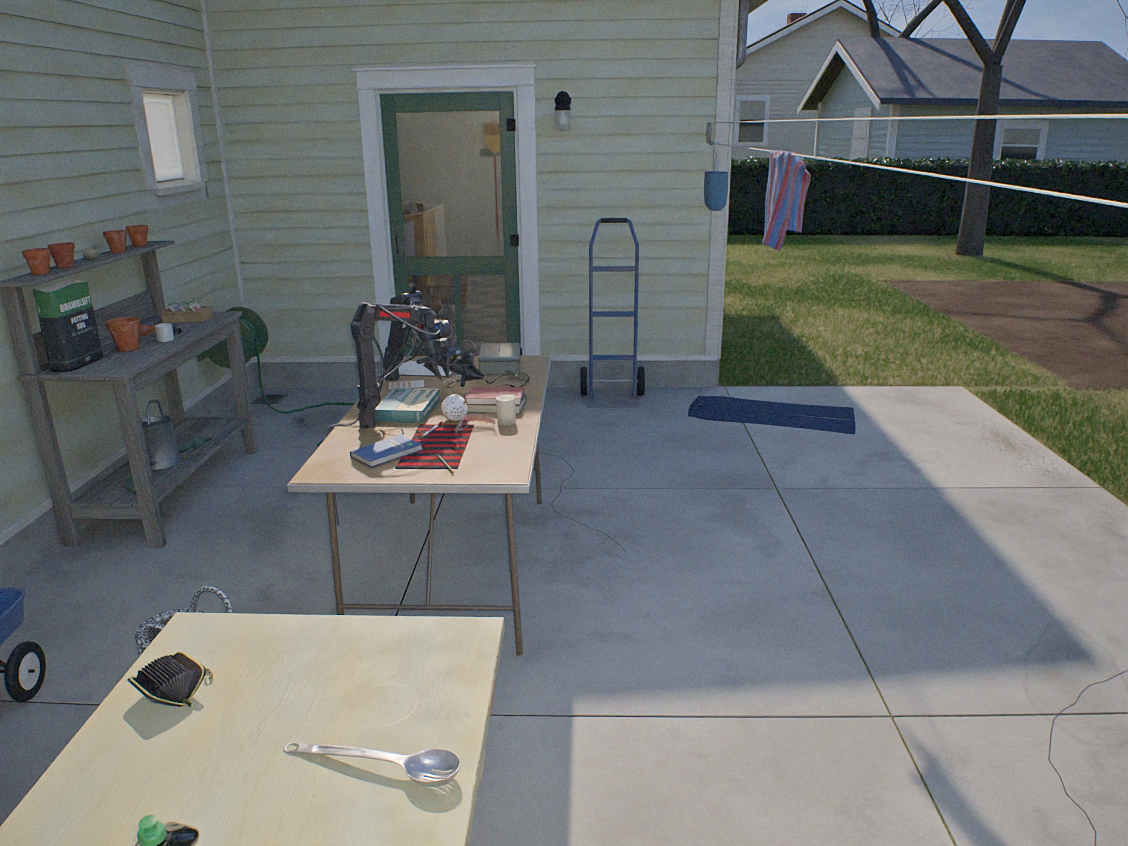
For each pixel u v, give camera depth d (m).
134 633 3.045
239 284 5.672
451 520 3.917
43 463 3.546
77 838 1.231
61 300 3.337
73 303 3.406
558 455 4.671
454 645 1.711
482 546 3.671
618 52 5.088
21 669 2.629
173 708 1.523
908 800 2.241
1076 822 2.143
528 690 2.726
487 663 1.652
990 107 10.708
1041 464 4.454
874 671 2.787
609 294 5.646
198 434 4.439
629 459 4.602
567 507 4.036
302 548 3.668
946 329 7.317
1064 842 2.082
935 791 2.268
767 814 2.209
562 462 4.574
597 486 4.265
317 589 3.339
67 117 3.733
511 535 2.731
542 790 2.307
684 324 5.705
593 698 2.683
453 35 5.082
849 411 5.300
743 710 2.615
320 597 3.281
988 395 5.492
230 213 5.498
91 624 3.101
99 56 3.984
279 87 5.227
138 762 1.388
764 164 13.281
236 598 3.277
